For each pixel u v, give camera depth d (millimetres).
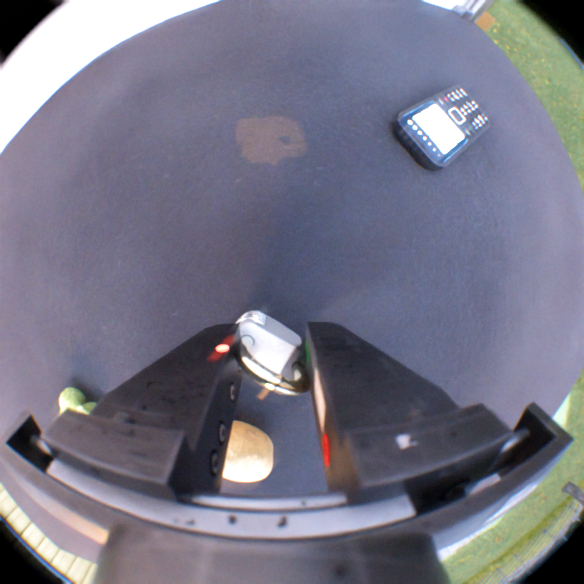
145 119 151
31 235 144
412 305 174
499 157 178
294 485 174
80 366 155
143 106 149
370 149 167
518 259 184
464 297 178
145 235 157
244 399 167
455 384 182
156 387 61
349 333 98
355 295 170
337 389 63
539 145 187
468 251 177
